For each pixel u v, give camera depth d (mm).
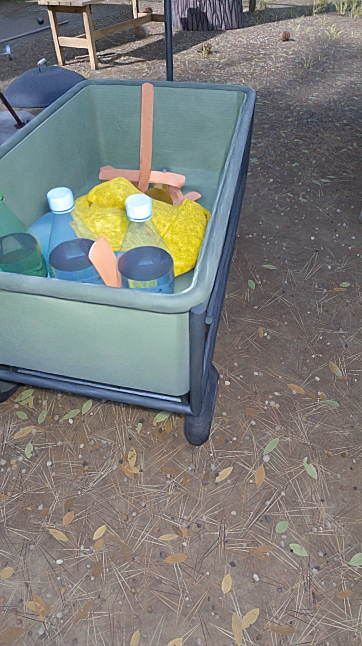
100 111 1124
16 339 646
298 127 2020
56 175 984
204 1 3539
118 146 1197
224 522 752
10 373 718
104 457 844
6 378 720
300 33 3602
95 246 513
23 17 4571
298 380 970
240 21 3746
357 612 646
